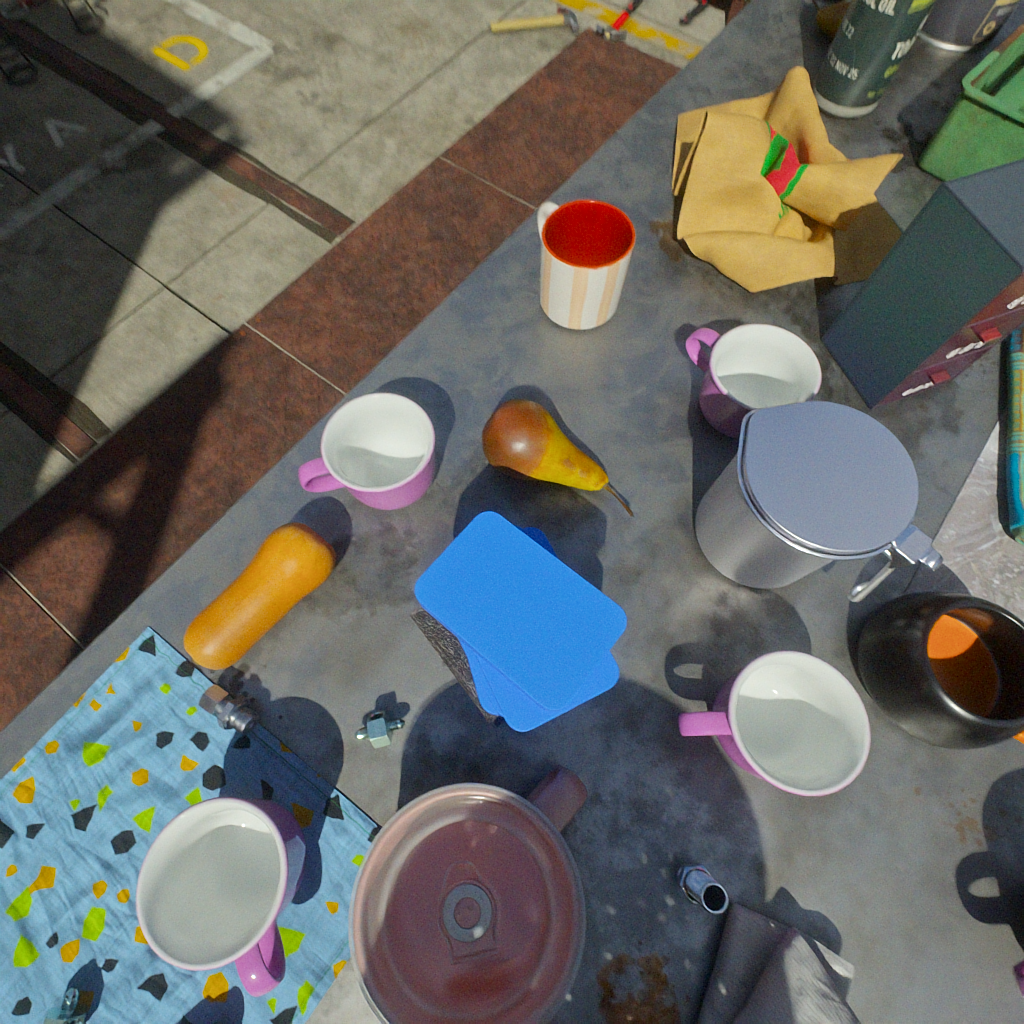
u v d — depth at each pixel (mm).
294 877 366
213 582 487
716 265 591
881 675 419
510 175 1870
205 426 1537
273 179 1879
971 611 430
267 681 456
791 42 744
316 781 428
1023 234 389
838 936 388
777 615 469
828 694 399
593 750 434
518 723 345
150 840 415
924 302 451
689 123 670
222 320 1672
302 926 394
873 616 447
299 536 442
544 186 1849
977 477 511
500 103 2001
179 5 2247
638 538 496
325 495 516
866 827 412
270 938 365
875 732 435
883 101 699
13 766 436
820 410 395
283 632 470
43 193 1875
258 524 506
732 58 734
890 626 423
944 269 427
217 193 1864
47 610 1360
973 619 442
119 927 396
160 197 1861
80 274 1746
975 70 581
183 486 1472
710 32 2134
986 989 376
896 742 432
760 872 403
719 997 366
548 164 1885
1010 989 376
